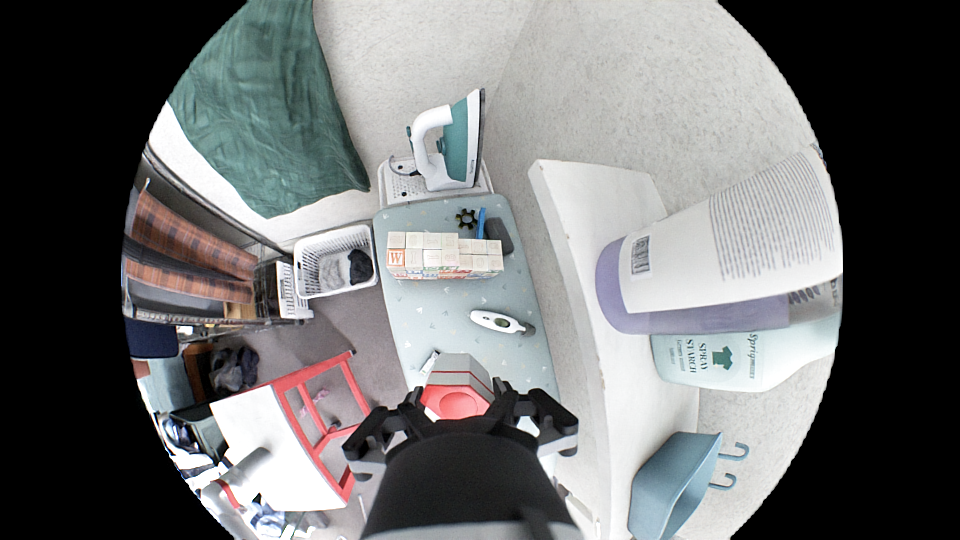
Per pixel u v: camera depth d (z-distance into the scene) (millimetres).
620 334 149
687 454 107
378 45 275
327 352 1059
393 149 643
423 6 211
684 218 84
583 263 151
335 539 639
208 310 364
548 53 281
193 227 267
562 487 1231
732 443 106
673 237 87
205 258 336
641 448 138
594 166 180
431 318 451
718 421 140
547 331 563
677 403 161
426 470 50
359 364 1102
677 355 129
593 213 165
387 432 126
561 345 509
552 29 238
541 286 551
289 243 936
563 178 163
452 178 504
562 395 535
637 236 119
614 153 258
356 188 672
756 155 79
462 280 484
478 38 321
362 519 803
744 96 58
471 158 440
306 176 491
